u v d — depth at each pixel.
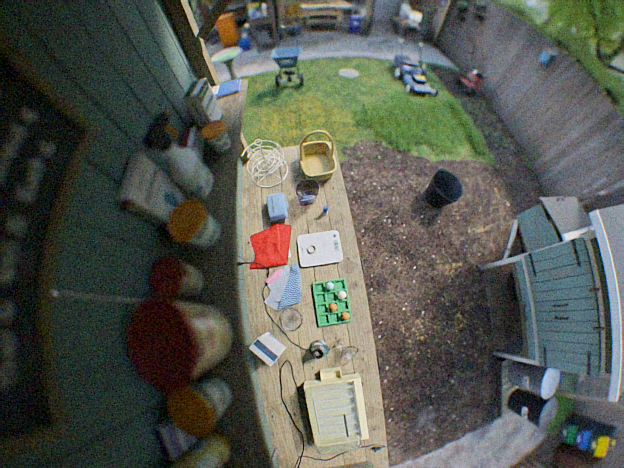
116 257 0.267
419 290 1.826
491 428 1.393
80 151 0.164
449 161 2.227
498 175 2.219
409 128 2.270
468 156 2.273
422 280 1.850
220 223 0.465
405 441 1.434
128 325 0.269
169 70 0.374
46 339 0.098
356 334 0.927
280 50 2.060
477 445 1.346
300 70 2.713
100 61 0.148
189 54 0.447
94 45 0.116
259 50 2.912
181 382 0.229
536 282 1.128
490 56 2.119
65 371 0.119
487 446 1.324
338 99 2.478
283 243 1.032
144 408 0.234
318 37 3.175
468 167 2.220
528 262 1.203
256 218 1.069
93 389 0.150
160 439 0.220
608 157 0.899
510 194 2.146
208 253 0.446
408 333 1.723
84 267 0.193
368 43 3.121
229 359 0.387
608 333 0.462
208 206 0.477
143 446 0.186
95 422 0.126
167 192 0.391
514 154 2.369
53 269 0.128
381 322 1.755
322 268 1.005
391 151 2.230
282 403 0.834
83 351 0.158
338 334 0.927
